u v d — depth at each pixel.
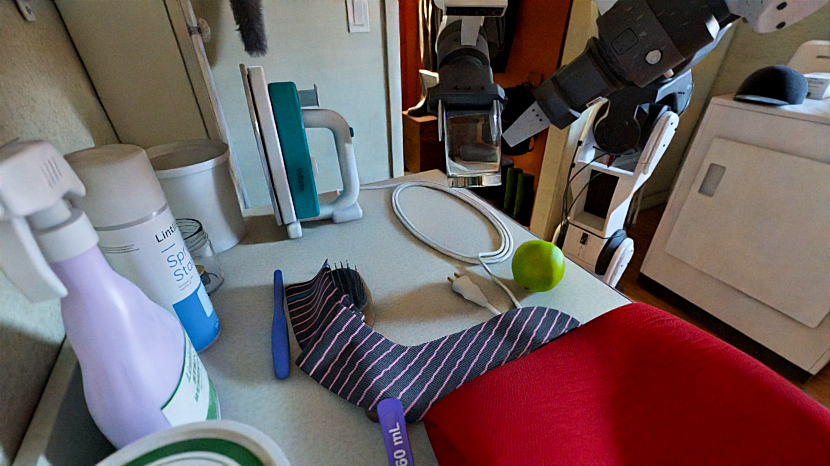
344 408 0.343
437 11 2.186
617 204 0.870
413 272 0.519
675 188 1.548
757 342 1.423
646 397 0.307
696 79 2.092
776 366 1.387
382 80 1.259
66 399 0.261
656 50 0.332
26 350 0.262
